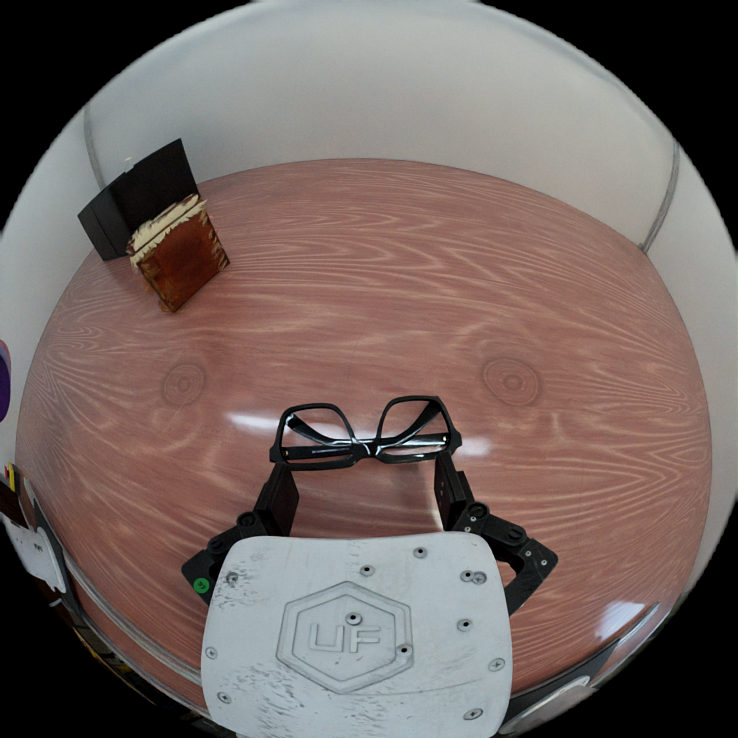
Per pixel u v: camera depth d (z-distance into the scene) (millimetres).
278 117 368
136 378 231
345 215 343
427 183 404
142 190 275
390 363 232
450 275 282
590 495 167
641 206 293
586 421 200
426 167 451
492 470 188
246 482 187
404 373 227
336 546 81
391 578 67
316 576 69
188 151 404
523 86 194
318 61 226
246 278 288
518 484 181
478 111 308
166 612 118
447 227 329
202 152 421
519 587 66
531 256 308
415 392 220
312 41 161
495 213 360
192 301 277
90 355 252
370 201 363
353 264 290
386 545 80
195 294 282
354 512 178
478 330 247
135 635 71
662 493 143
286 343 243
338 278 280
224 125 359
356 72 261
